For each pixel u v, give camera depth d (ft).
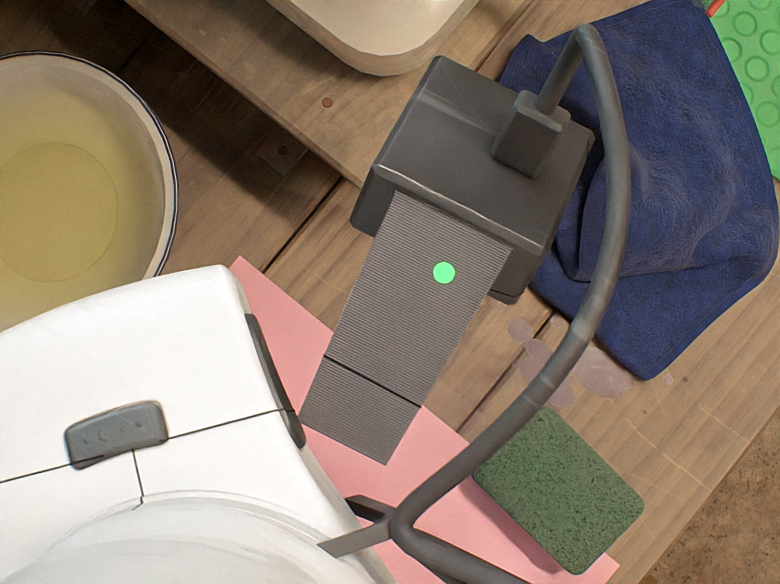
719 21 2.700
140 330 0.854
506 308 2.689
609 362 2.681
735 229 2.647
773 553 5.276
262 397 0.835
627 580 2.670
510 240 0.896
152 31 2.736
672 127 2.643
